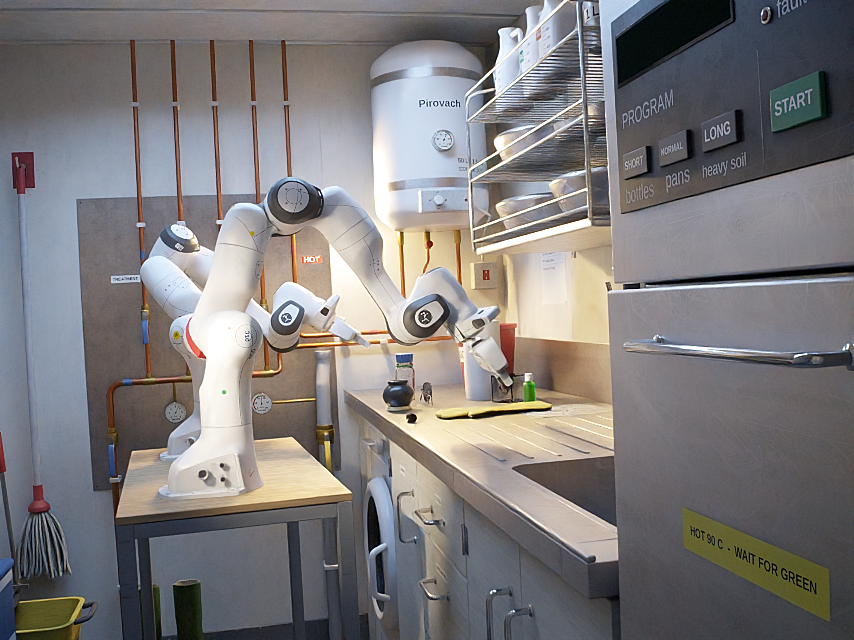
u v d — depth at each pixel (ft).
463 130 9.203
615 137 2.860
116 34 9.278
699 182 2.344
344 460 10.212
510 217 7.011
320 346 10.039
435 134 9.014
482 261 10.496
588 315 8.105
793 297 1.961
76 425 9.578
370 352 10.268
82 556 9.599
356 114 10.212
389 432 7.114
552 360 8.970
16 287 9.435
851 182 1.769
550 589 3.726
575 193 5.650
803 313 1.929
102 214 9.608
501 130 10.370
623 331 2.852
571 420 6.753
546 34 6.618
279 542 10.059
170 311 7.943
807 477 1.942
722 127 2.190
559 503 4.029
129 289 9.676
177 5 8.523
